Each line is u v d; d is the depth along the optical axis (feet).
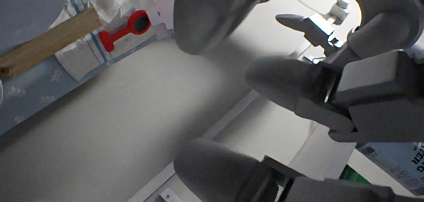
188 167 0.251
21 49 0.819
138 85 1.784
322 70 0.310
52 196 1.243
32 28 0.473
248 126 1.665
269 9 2.628
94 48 1.124
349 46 0.729
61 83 1.103
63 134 1.480
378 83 0.208
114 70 1.851
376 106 0.218
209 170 0.237
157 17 1.127
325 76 0.321
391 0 0.569
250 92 1.798
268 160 0.236
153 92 1.758
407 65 0.210
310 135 1.605
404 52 0.216
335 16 2.667
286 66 0.316
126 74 1.838
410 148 0.893
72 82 1.157
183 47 0.218
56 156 1.386
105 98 1.685
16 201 1.198
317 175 0.723
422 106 0.183
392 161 0.931
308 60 2.160
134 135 1.537
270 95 0.331
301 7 2.758
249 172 0.226
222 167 0.236
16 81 0.900
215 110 1.718
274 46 2.222
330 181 0.170
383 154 0.948
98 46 1.135
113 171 1.379
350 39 0.706
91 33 1.051
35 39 0.837
